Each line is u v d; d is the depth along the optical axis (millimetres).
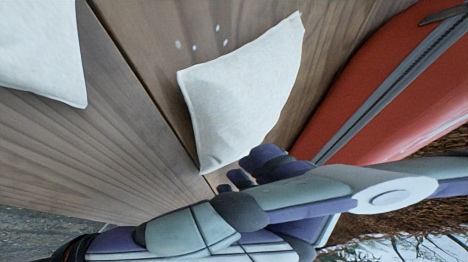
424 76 88
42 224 1087
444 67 82
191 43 71
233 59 68
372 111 112
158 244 52
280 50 70
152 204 187
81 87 62
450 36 76
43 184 105
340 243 3177
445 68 82
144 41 65
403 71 92
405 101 98
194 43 71
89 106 77
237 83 70
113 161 111
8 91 62
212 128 93
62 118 77
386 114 108
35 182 102
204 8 63
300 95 125
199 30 68
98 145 96
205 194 222
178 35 67
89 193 130
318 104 144
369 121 117
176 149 124
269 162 71
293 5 73
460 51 76
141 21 60
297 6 74
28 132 77
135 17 58
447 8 75
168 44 68
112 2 53
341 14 85
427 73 86
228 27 71
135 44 64
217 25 69
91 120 83
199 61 78
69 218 1145
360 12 88
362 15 90
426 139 143
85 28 56
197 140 109
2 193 99
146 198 171
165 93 85
